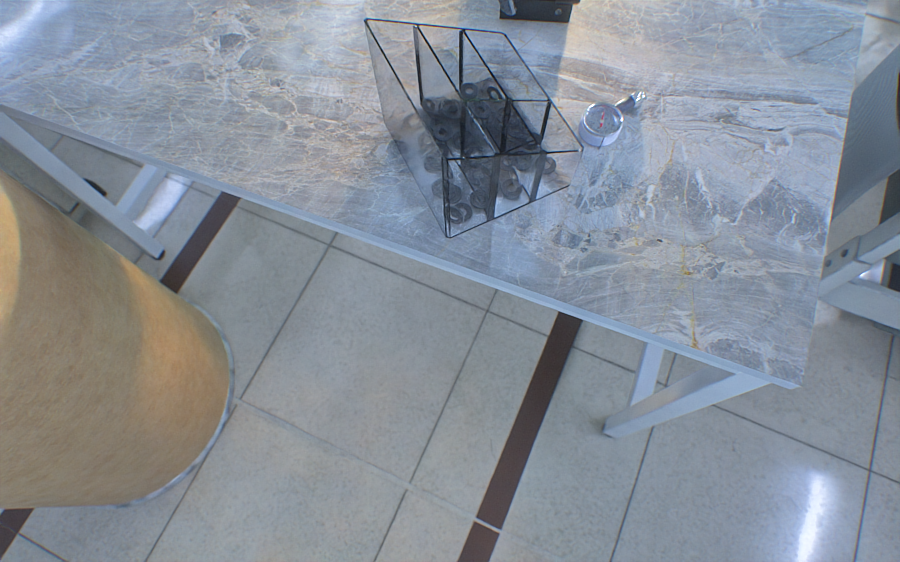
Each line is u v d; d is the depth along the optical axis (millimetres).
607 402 1385
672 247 694
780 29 819
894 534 1253
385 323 1482
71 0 894
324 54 832
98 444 982
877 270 1490
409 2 865
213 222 1617
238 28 858
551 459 1339
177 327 1186
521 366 1426
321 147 769
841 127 751
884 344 1415
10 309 725
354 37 842
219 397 1359
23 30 873
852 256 1020
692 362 1414
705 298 667
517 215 718
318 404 1408
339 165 757
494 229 712
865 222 1544
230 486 1341
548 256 695
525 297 733
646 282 677
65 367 837
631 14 840
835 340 1423
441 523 1294
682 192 722
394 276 1533
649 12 840
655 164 740
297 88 809
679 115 768
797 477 1305
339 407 1403
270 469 1353
